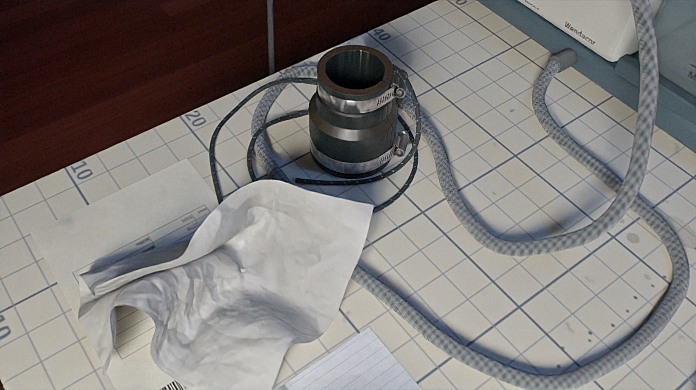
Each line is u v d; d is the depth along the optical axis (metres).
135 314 0.438
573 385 0.406
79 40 1.870
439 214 0.498
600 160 0.538
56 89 1.740
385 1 2.027
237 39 1.891
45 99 1.715
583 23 0.564
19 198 0.498
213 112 0.561
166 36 1.891
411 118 0.556
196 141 0.539
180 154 0.530
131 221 0.486
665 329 0.442
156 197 0.501
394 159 0.533
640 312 0.450
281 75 0.577
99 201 0.497
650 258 0.478
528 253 0.458
